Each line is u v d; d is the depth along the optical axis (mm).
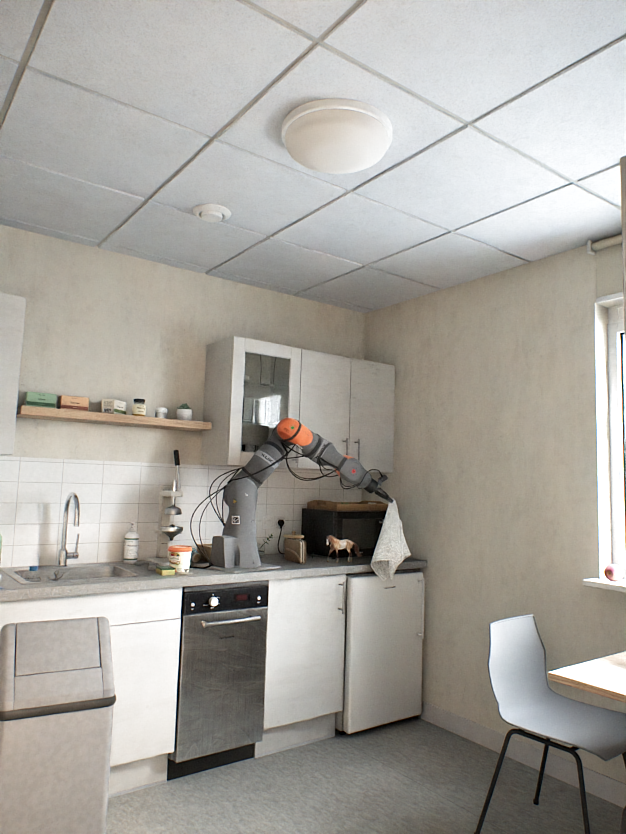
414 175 2421
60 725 1969
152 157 2344
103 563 3137
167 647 2754
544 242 3039
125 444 3306
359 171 2403
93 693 2024
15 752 1903
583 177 2417
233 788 2736
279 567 3174
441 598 3596
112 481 3243
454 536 3559
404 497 3910
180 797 2645
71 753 1978
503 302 3427
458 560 3520
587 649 2869
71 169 2454
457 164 2329
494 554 3328
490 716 3258
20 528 2968
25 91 1963
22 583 2485
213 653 2869
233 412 3331
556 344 3139
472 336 3582
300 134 2035
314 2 1565
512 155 2254
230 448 3305
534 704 2563
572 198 2573
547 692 2640
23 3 1598
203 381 3603
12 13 1634
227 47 1737
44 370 3090
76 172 2477
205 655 2845
